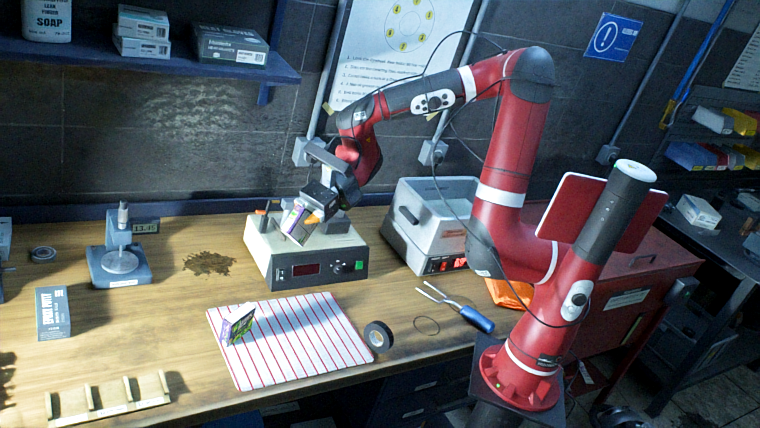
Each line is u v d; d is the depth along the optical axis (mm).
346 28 1619
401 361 1410
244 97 1583
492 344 1516
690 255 2397
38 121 1354
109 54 1195
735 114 2866
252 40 1356
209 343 1288
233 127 1618
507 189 1219
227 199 1723
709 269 3117
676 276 2311
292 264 1498
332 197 1336
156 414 1099
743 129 2839
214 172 1670
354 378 1339
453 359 1603
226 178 1702
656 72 2483
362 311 1532
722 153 2966
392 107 1340
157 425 1090
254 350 1303
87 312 1266
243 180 1736
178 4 1362
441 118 1980
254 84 1576
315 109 1697
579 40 2126
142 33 1204
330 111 1750
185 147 1580
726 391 3239
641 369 2915
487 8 1828
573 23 2059
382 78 1777
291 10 1509
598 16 2104
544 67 1192
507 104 1209
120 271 1354
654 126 2723
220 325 1340
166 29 1217
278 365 1285
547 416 1344
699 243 2608
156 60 1239
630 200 1133
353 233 1662
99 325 1244
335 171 1292
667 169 3029
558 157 2479
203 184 1675
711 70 2694
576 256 1224
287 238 1548
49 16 1130
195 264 1504
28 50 1099
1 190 1401
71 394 1076
